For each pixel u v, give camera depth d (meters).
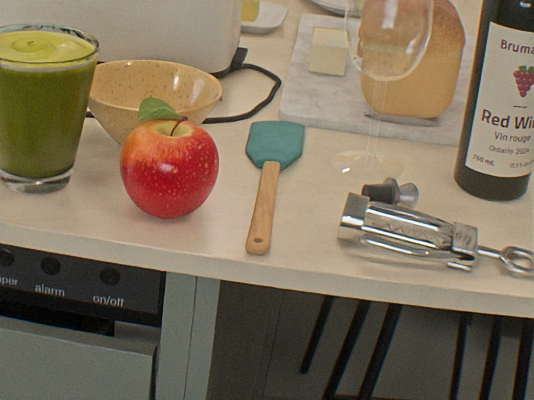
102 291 0.827
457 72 1.001
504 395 2.031
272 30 1.327
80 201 0.850
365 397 1.376
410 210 0.814
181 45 1.102
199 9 1.086
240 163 0.936
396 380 2.097
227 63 1.130
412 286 0.744
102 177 0.895
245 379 1.580
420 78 1.009
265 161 0.919
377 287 0.751
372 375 1.366
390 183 0.848
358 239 0.785
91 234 0.798
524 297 0.724
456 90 1.117
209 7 1.086
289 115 1.026
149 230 0.809
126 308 0.827
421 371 2.127
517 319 2.322
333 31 1.185
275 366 2.147
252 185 0.894
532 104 0.842
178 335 0.820
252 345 1.631
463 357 1.986
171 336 0.822
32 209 0.832
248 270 0.771
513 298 0.727
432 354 2.189
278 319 2.327
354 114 1.033
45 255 0.828
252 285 1.310
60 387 0.868
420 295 0.744
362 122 1.014
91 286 0.828
